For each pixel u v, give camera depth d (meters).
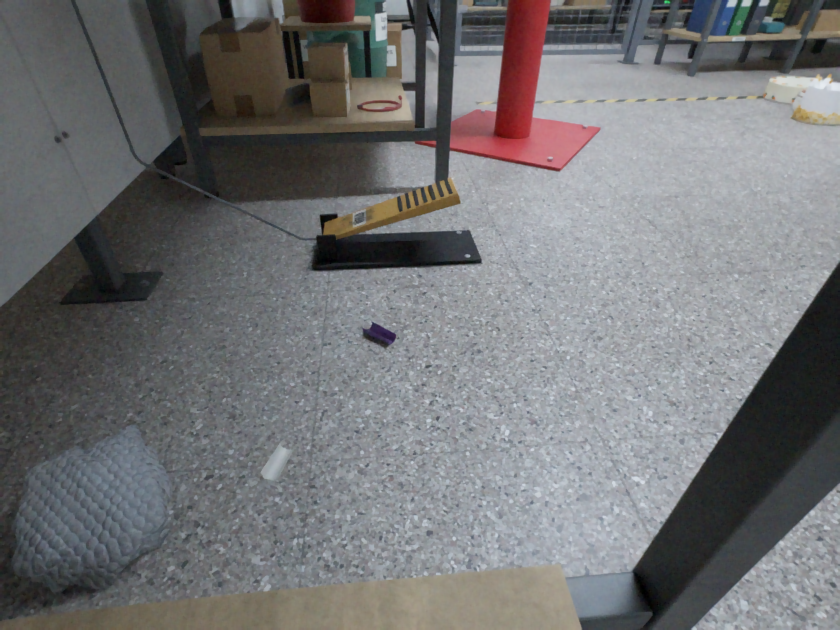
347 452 0.630
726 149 1.637
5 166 0.644
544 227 1.157
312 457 0.624
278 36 1.444
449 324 0.850
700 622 0.471
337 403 0.699
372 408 0.692
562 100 2.201
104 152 0.879
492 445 0.639
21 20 0.694
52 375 0.745
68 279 0.967
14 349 0.795
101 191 0.862
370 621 0.303
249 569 0.509
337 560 0.517
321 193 1.320
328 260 0.998
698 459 0.622
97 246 0.863
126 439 0.588
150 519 0.554
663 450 0.633
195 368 0.758
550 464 0.615
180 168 1.479
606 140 1.717
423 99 1.752
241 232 1.133
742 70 2.786
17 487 0.589
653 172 1.460
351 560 0.517
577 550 0.526
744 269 1.003
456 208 1.242
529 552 0.524
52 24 0.760
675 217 1.205
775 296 0.923
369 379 0.739
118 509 0.510
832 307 0.187
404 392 0.717
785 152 1.609
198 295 0.921
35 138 0.703
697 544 0.277
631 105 2.132
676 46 3.566
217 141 1.205
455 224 1.168
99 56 0.883
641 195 1.317
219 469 0.608
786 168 1.487
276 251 1.059
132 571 0.508
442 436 0.651
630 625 0.335
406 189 1.343
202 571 0.508
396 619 0.304
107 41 0.914
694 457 0.624
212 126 1.193
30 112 0.697
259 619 0.304
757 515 0.238
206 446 0.637
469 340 0.815
